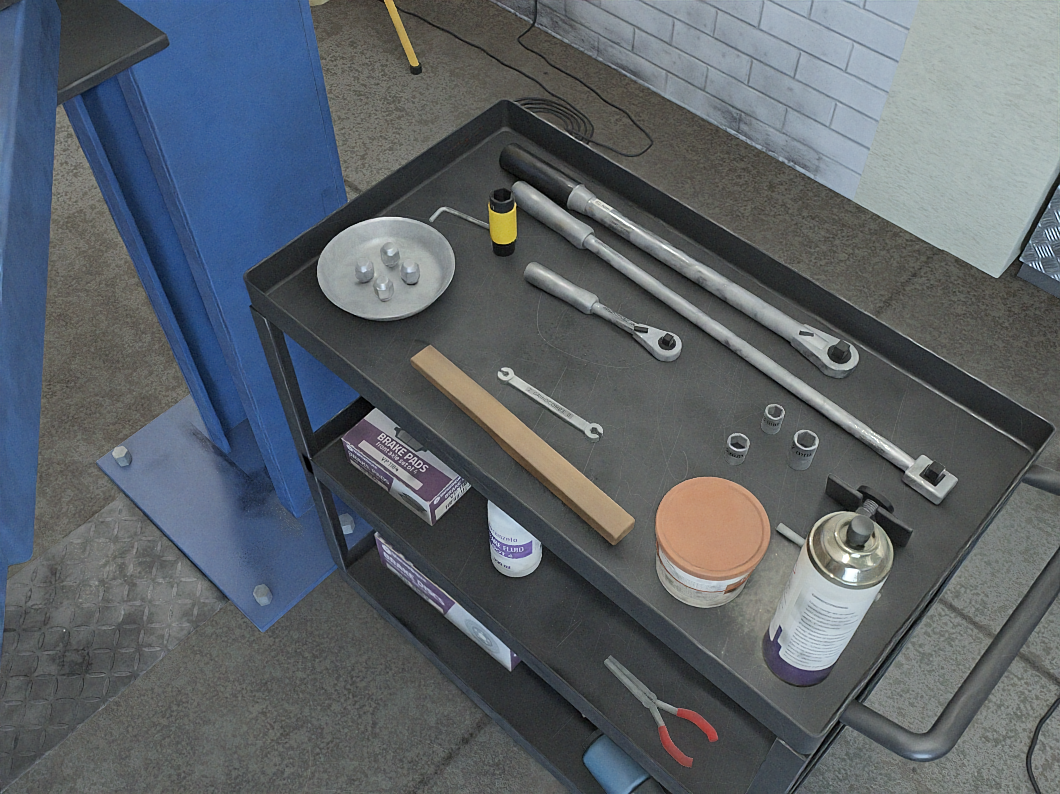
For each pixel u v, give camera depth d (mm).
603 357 1136
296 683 1753
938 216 2292
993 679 866
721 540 918
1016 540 1909
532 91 2673
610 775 1474
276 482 1854
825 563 767
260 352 1566
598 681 1269
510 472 1050
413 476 1374
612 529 964
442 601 1635
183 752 1686
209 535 1898
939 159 2202
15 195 762
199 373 1873
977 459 1058
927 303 2247
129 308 2243
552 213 1232
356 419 1491
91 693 1739
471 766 1672
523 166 1276
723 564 904
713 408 1096
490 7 2888
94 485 1982
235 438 2023
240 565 1862
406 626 1671
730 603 965
